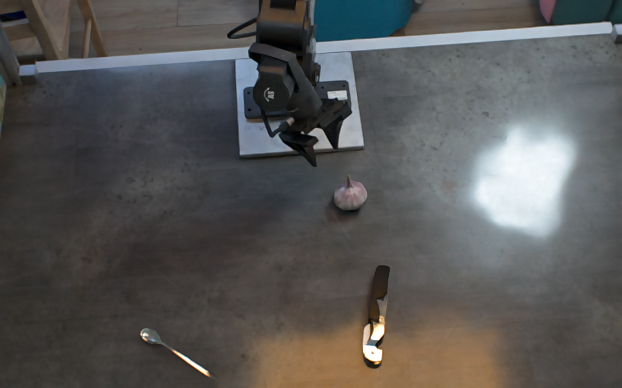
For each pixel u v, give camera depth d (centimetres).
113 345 141.7
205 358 140.4
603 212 154.4
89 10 257.6
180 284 147.4
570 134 163.4
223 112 166.6
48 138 163.6
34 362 140.2
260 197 156.5
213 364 139.9
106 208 155.4
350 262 149.4
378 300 143.3
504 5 290.9
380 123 165.0
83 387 138.0
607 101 167.5
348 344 141.5
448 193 156.7
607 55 173.6
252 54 137.6
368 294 146.2
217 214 154.6
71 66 173.2
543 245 151.0
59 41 223.7
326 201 155.9
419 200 155.9
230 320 143.9
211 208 155.3
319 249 150.8
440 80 170.4
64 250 151.0
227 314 144.4
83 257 150.2
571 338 141.9
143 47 282.0
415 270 148.6
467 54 173.9
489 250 150.5
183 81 170.6
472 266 148.9
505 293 146.2
